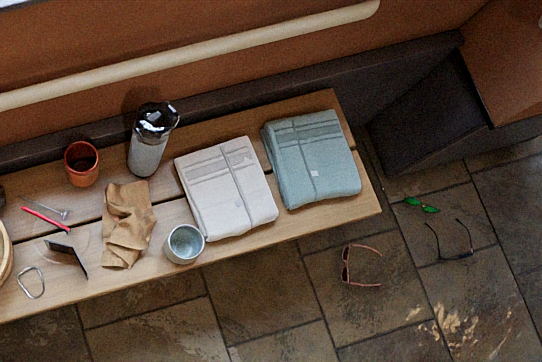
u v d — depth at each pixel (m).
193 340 1.521
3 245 1.079
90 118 1.097
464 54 1.176
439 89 1.304
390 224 1.595
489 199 1.614
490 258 1.576
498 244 1.585
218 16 0.846
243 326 1.530
